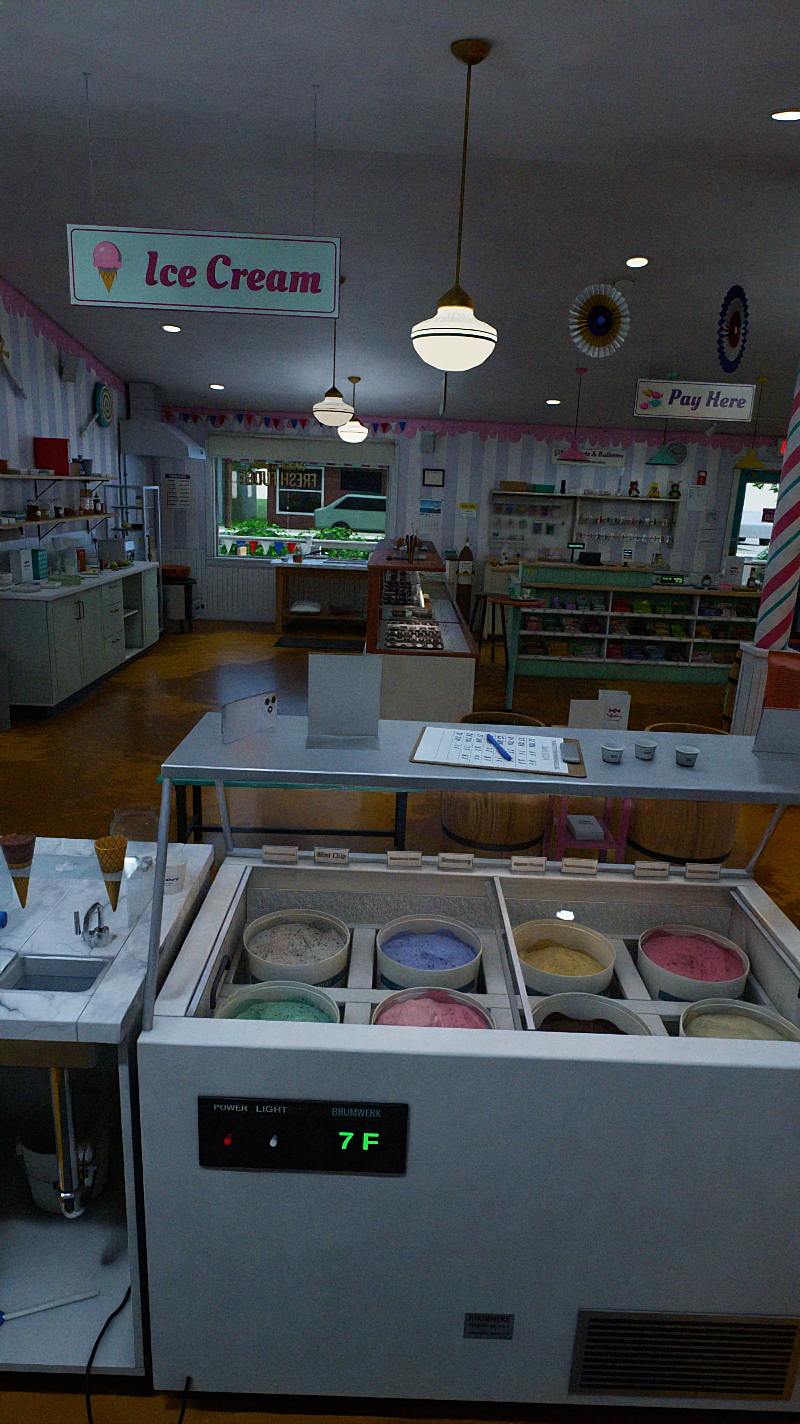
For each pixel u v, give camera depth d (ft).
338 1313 4.883
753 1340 4.913
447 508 32.899
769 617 15.705
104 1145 6.199
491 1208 4.673
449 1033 4.557
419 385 27.488
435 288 19.403
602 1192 4.642
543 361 24.403
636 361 24.018
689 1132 4.532
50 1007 4.410
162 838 4.594
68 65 10.016
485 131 12.156
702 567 33.516
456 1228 4.712
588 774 4.794
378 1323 4.904
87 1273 5.670
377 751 5.027
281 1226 4.709
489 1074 4.432
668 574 26.415
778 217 15.390
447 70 9.509
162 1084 4.451
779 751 5.352
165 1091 4.463
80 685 20.888
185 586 31.800
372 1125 4.497
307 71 9.794
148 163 14.514
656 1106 4.486
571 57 8.883
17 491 21.206
